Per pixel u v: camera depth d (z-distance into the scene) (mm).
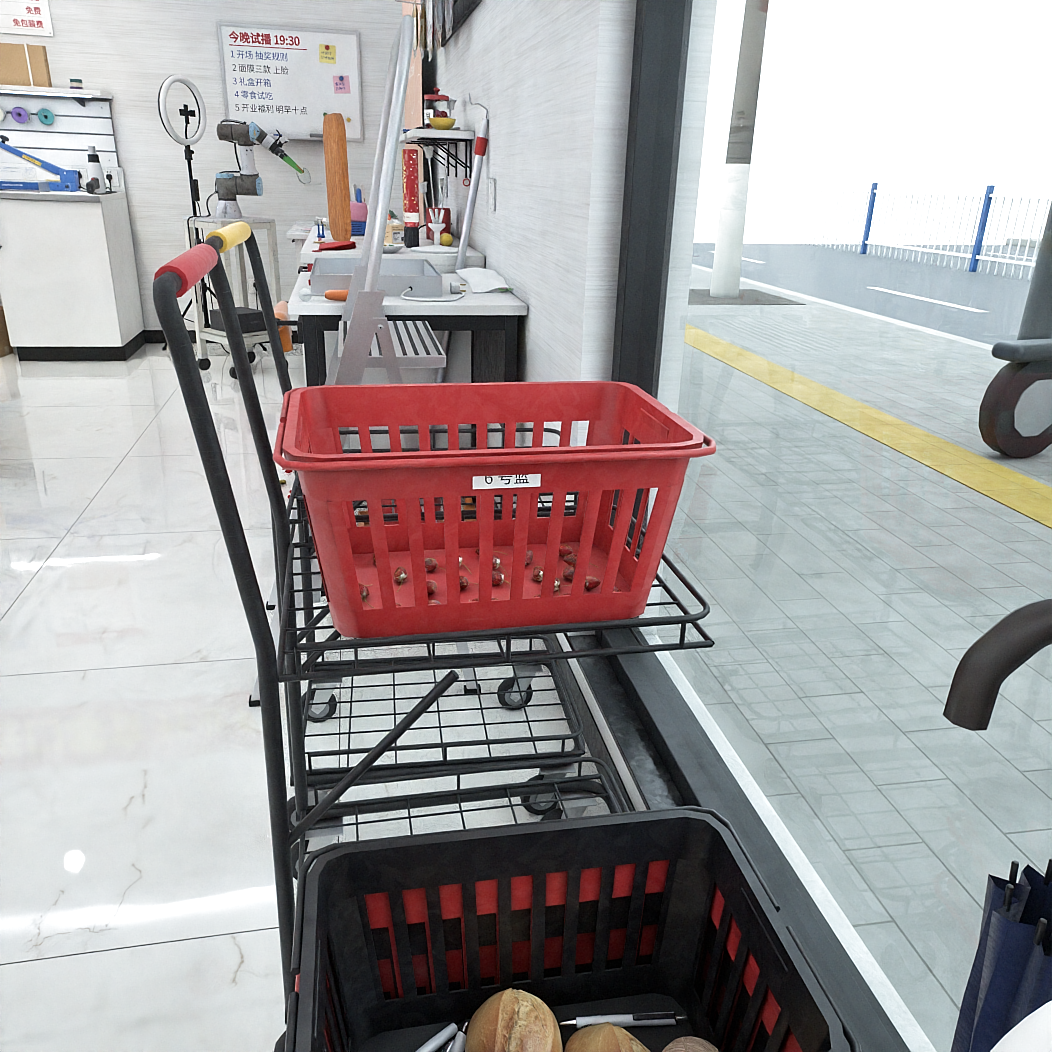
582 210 1625
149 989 1219
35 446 3467
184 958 1266
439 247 2839
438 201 4125
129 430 3709
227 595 2320
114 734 1749
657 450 905
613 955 1016
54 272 4698
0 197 4520
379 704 1867
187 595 2315
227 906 1354
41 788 1597
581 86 1598
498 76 2426
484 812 1563
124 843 1473
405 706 1863
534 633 932
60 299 4749
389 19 5086
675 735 1501
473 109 2908
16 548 2565
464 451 875
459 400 1150
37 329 4782
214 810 1551
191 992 1215
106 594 2309
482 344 2592
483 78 2679
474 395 1152
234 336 1091
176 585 2368
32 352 4882
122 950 1277
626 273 1583
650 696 1611
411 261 2601
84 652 2036
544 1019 899
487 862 936
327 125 3015
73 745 1714
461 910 951
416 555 925
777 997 815
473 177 2660
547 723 1819
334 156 2985
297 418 972
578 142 1634
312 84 5122
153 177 5159
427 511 1176
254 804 1568
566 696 1690
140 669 1973
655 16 1441
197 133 4829
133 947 1282
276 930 1314
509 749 1734
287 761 1682
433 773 1396
